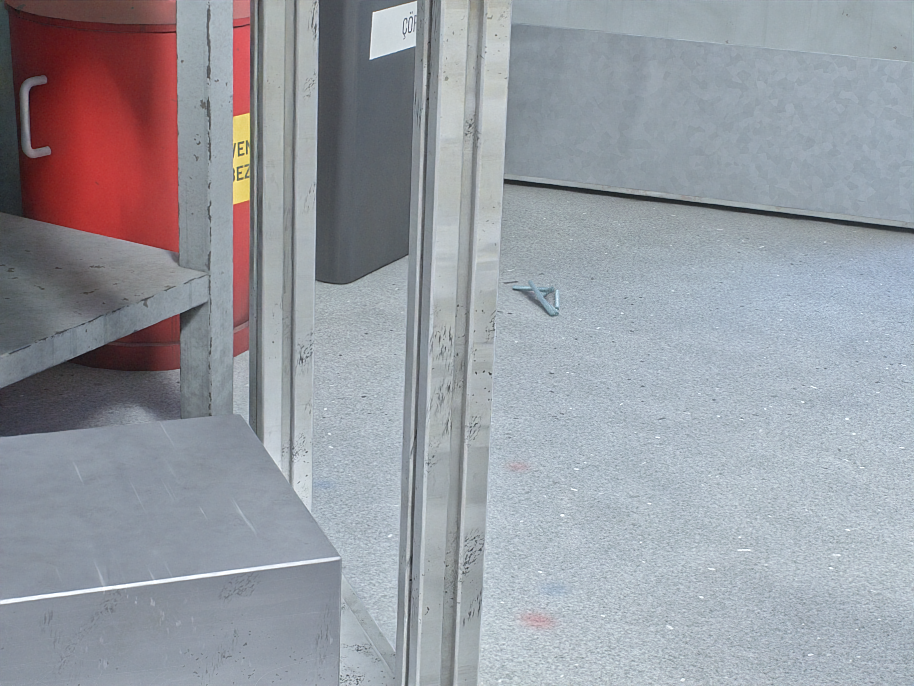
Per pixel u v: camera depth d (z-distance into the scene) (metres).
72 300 1.740
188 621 1.121
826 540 1.780
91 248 1.895
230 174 1.829
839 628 1.615
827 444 2.005
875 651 1.579
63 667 1.101
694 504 1.846
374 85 2.384
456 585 1.098
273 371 1.391
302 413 1.411
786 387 2.163
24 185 2.138
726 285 2.519
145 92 2.015
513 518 1.799
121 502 1.205
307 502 1.438
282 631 1.146
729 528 1.797
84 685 1.110
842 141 2.766
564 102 2.883
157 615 1.112
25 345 1.623
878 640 1.597
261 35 1.309
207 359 1.865
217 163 1.806
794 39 2.743
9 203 2.397
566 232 2.728
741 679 1.525
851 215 2.798
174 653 1.125
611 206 2.872
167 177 2.054
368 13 2.326
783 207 2.827
